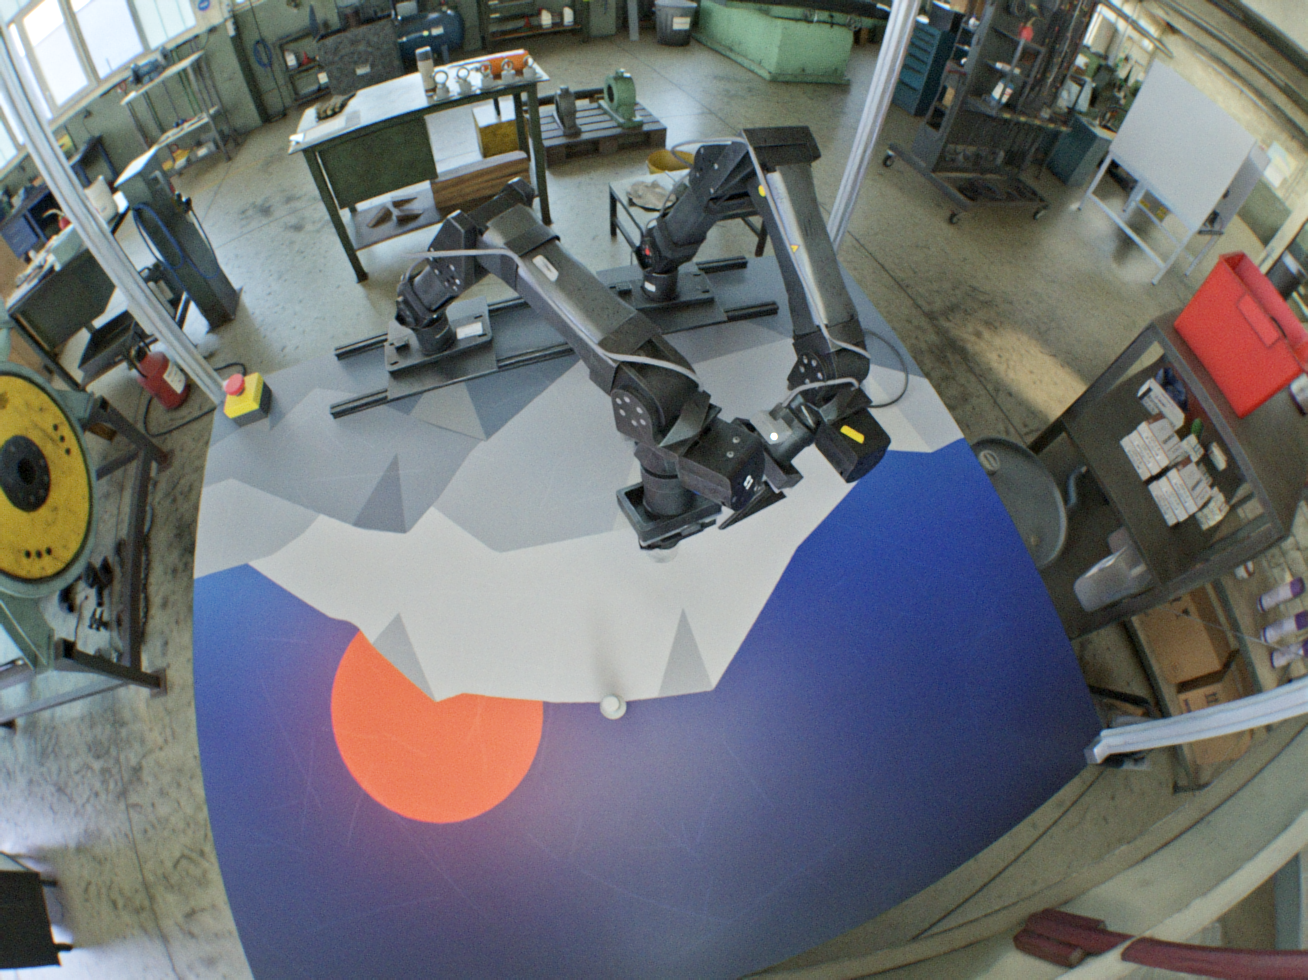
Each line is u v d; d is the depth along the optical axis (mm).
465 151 2878
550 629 616
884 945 1016
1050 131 3265
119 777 1022
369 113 1622
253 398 707
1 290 1350
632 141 2944
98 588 1313
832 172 2892
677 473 505
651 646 611
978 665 601
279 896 404
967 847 479
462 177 2112
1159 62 1762
